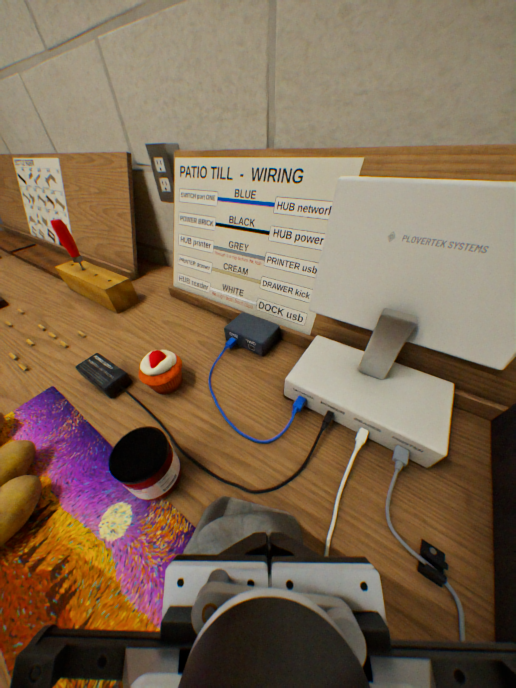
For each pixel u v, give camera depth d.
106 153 0.641
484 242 0.231
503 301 0.242
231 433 0.357
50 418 0.393
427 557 0.237
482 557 0.244
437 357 0.366
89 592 0.240
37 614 0.231
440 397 0.325
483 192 0.217
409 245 0.265
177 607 0.091
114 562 0.256
